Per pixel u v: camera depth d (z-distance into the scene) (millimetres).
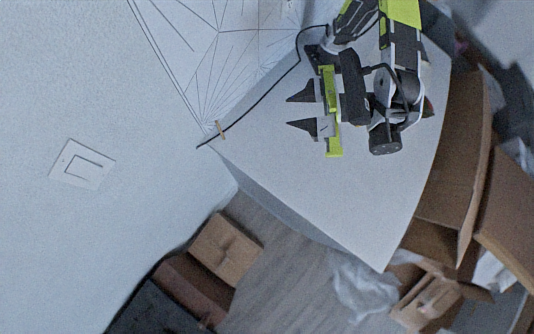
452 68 1871
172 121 397
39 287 211
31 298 185
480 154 497
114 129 272
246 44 423
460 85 781
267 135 566
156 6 190
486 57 1751
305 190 526
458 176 539
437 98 620
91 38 151
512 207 465
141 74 255
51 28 98
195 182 715
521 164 645
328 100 361
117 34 178
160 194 538
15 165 128
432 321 1062
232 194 1366
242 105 591
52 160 186
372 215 506
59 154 192
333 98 331
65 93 162
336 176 535
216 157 742
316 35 680
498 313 484
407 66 239
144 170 409
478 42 1707
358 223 501
